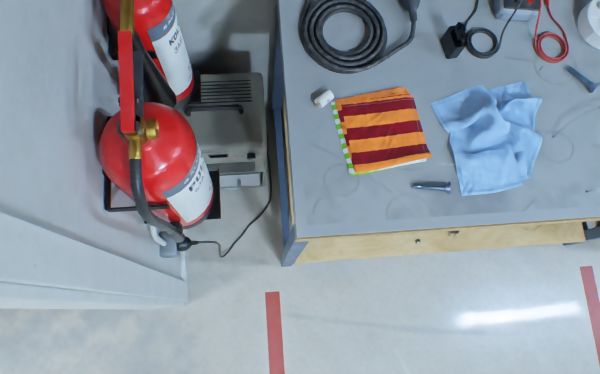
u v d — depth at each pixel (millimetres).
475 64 986
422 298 1755
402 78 966
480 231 1688
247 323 1689
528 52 1003
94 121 819
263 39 1413
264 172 1598
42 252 563
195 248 1739
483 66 986
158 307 1504
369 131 923
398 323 1727
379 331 1716
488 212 911
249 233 1767
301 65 956
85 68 788
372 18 976
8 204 516
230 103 1363
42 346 1622
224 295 1707
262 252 1753
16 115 544
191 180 843
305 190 895
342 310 1724
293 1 990
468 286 1779
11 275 489
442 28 1001
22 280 511
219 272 1725
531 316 1769
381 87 958
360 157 909
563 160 948
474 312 1757
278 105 1747
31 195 571
